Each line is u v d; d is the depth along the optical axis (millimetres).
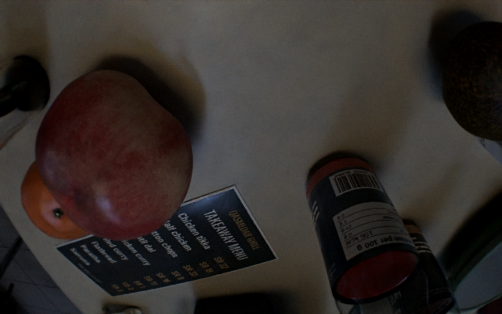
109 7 146
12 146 189
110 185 121
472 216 281
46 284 1584
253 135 204
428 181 242
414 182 241
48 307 1786
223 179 223
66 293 313
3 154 192
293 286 315
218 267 282
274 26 163
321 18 162
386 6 158
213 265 279
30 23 141
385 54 176
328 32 167
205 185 225
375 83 188
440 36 169
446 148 223
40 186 163
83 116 118
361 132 209
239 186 228
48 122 118
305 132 205
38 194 163
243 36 166
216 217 242
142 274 284
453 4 155
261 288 312
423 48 174
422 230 282
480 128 134
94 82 128
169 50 166
